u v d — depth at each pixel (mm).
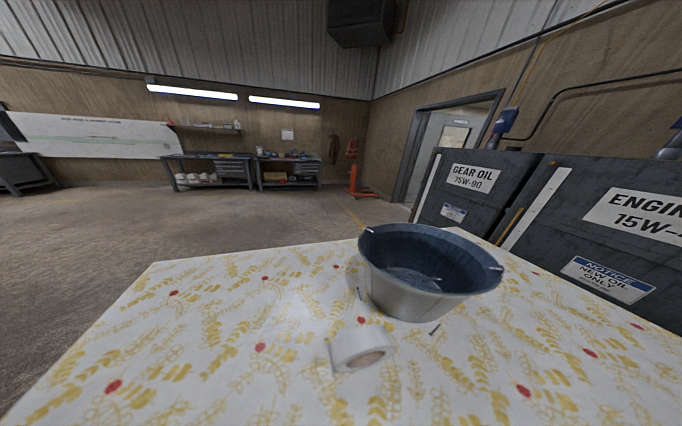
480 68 1858
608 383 367
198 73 3133
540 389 352
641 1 1024
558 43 1335
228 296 514
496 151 1080
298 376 350
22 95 2748
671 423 316
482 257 476
